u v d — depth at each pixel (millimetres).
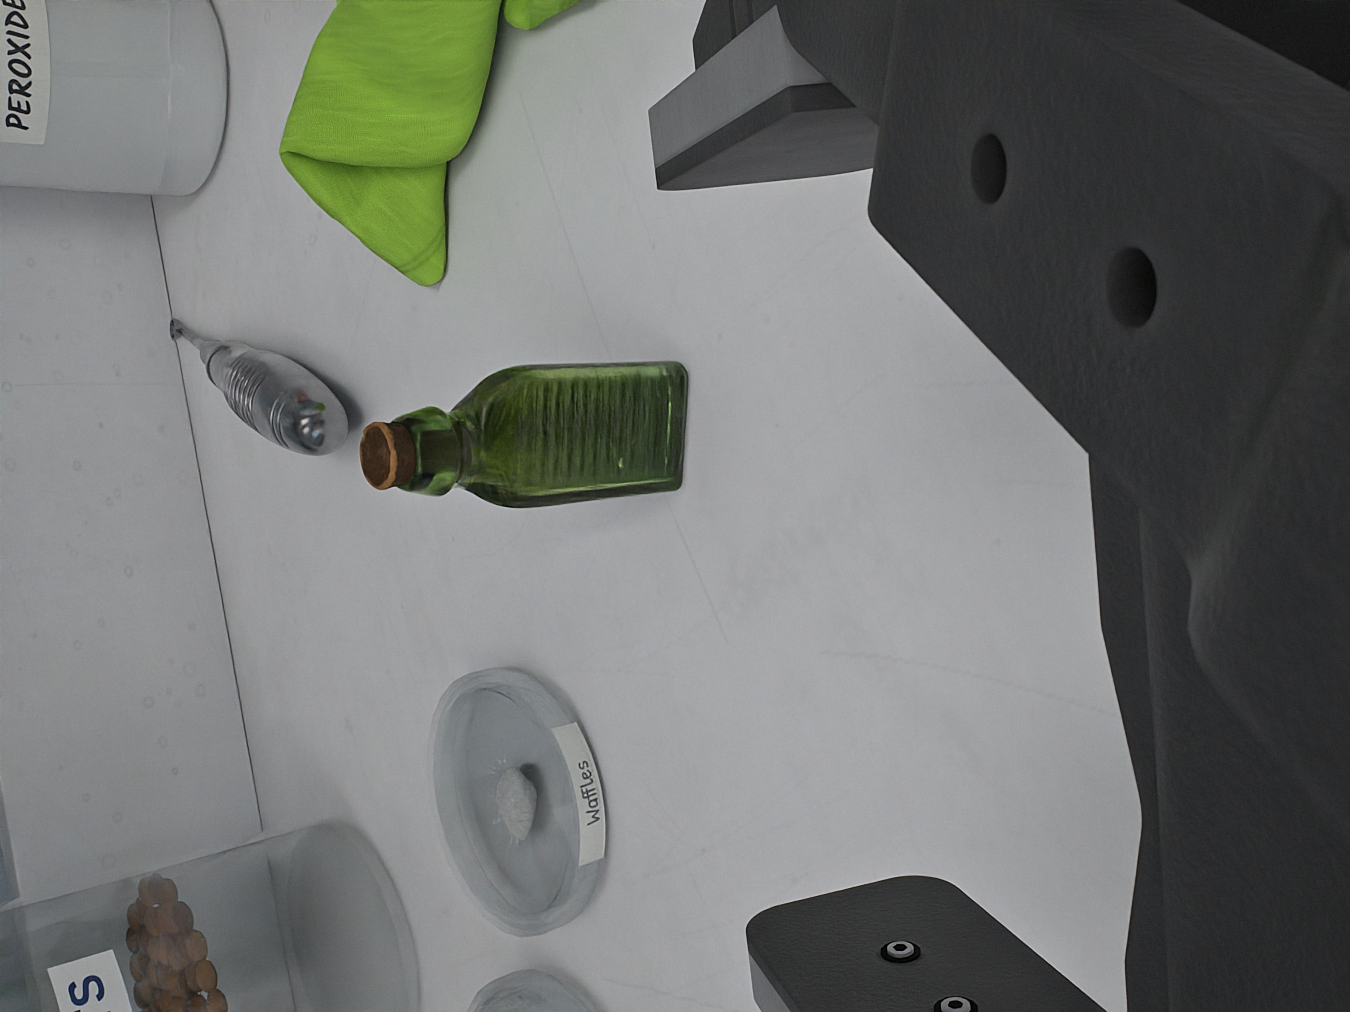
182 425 553
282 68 458
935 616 259
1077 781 238
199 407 548
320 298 453
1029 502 240
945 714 259
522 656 376
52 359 524
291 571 493
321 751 487
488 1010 410
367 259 424
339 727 473
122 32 462
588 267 334
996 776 251
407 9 324
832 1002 105
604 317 331
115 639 516
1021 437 240
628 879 346
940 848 264
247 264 497
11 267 521
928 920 117
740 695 305
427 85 344
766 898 305
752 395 293
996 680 249
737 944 315
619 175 321
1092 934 238
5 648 488
